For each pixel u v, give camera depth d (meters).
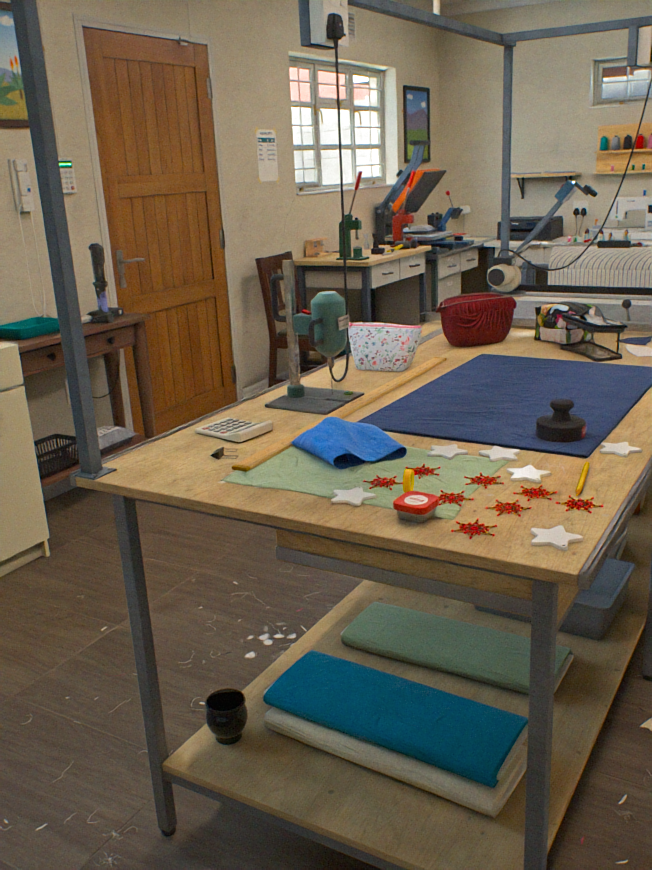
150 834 1.916
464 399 1.989
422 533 1.303
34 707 2.397
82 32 3.803
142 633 1.738
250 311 5.176
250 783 1.771
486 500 1.417
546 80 6.677
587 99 6.568
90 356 3.715
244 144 4.926
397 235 5.952
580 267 3.636
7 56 3.479
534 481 1.482
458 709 1.806
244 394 5.205
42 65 1.411
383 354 2.311
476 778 1.647
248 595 2.967
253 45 4.888
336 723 1.819
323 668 1.983
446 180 7.326
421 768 1.721
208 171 4.682
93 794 2.049
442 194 7.382
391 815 1.666
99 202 4.012
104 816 1.976
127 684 2.484
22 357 3.396
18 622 2.861
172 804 1.898
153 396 4.527
